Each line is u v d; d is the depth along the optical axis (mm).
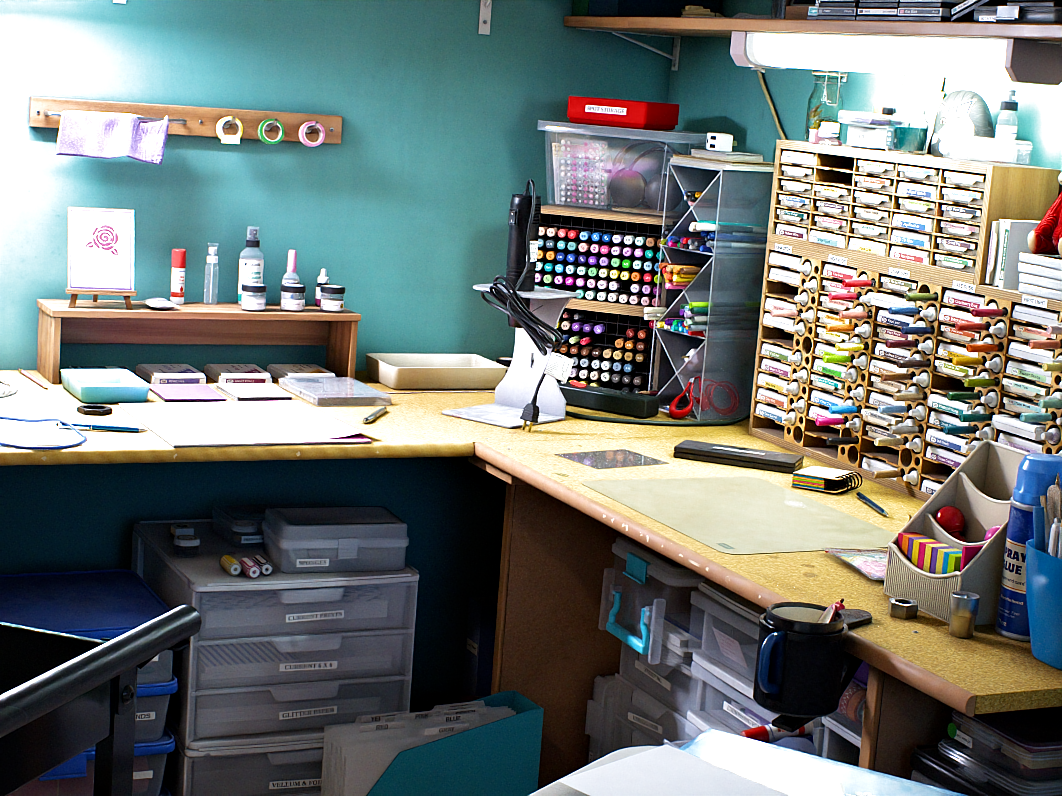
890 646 2022
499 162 3586
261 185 3397
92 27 3220
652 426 3200
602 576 3178
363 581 2998
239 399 3140
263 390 3205
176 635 1493
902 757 2098
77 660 1377
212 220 3371
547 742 3192
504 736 2994
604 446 2995
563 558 3139
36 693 1312
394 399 3268
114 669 1405
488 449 2907
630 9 3428
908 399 2747
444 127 3526
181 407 3025
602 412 3297
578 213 3399
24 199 3225
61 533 3360
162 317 3218
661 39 3683
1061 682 1942
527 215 3114
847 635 2059
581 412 3281
